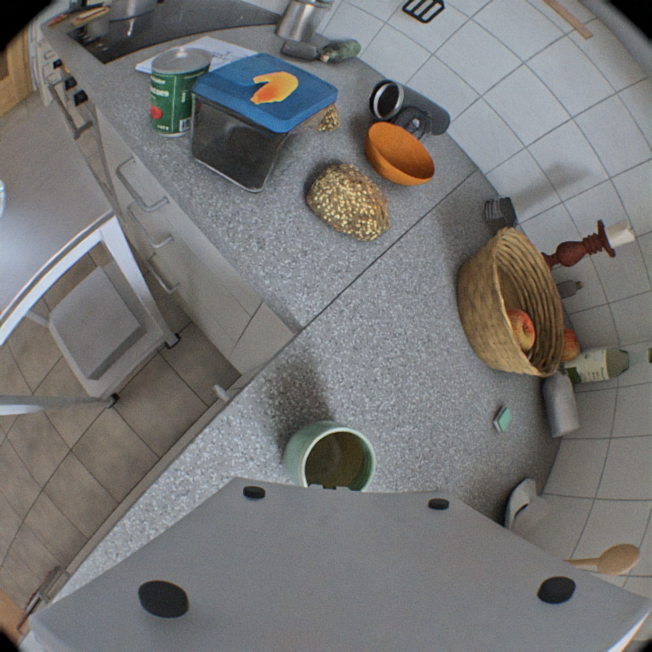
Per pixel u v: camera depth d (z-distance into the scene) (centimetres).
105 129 33.8
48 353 78.4
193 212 28.5
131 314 71.6
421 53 39.2
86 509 73.2
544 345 42.0
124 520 18.8
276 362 28.3
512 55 27.1
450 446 35.6
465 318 39.1
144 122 25.3
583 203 41.1
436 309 38.4
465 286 39.1
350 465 26.8
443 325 38.5
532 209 52.5
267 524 5.0
